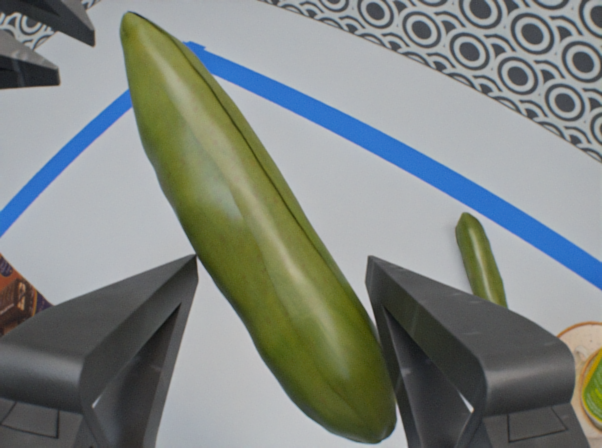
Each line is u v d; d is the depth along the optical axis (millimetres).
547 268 505
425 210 549
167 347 117
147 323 101
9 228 544
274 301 127
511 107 637
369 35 707
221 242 133
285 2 754
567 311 476
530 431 67
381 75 671
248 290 130
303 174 577
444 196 559
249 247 130
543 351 74
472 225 490
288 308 127
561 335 446
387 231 535
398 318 116
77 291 498
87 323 84
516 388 70
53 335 76
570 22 472
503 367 72
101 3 822
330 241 529
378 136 608
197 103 140
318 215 547
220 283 137
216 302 493
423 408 106
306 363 125
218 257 134
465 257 487
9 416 64
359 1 664
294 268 130
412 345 120
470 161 587
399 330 124
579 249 517
